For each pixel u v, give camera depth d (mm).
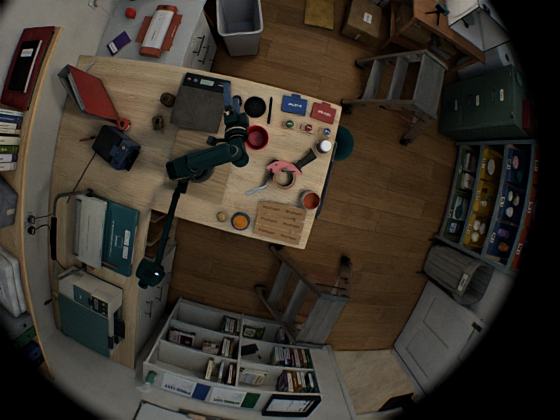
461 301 1344
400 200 2116
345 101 1995
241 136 779
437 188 2098
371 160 2113
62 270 1311
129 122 1241
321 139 1231
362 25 1854
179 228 2186
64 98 1256
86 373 1086
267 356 1803
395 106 1524
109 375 1178
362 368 2196
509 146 1274
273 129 1237
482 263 1331
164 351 1518
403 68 1556
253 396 1199
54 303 1329
